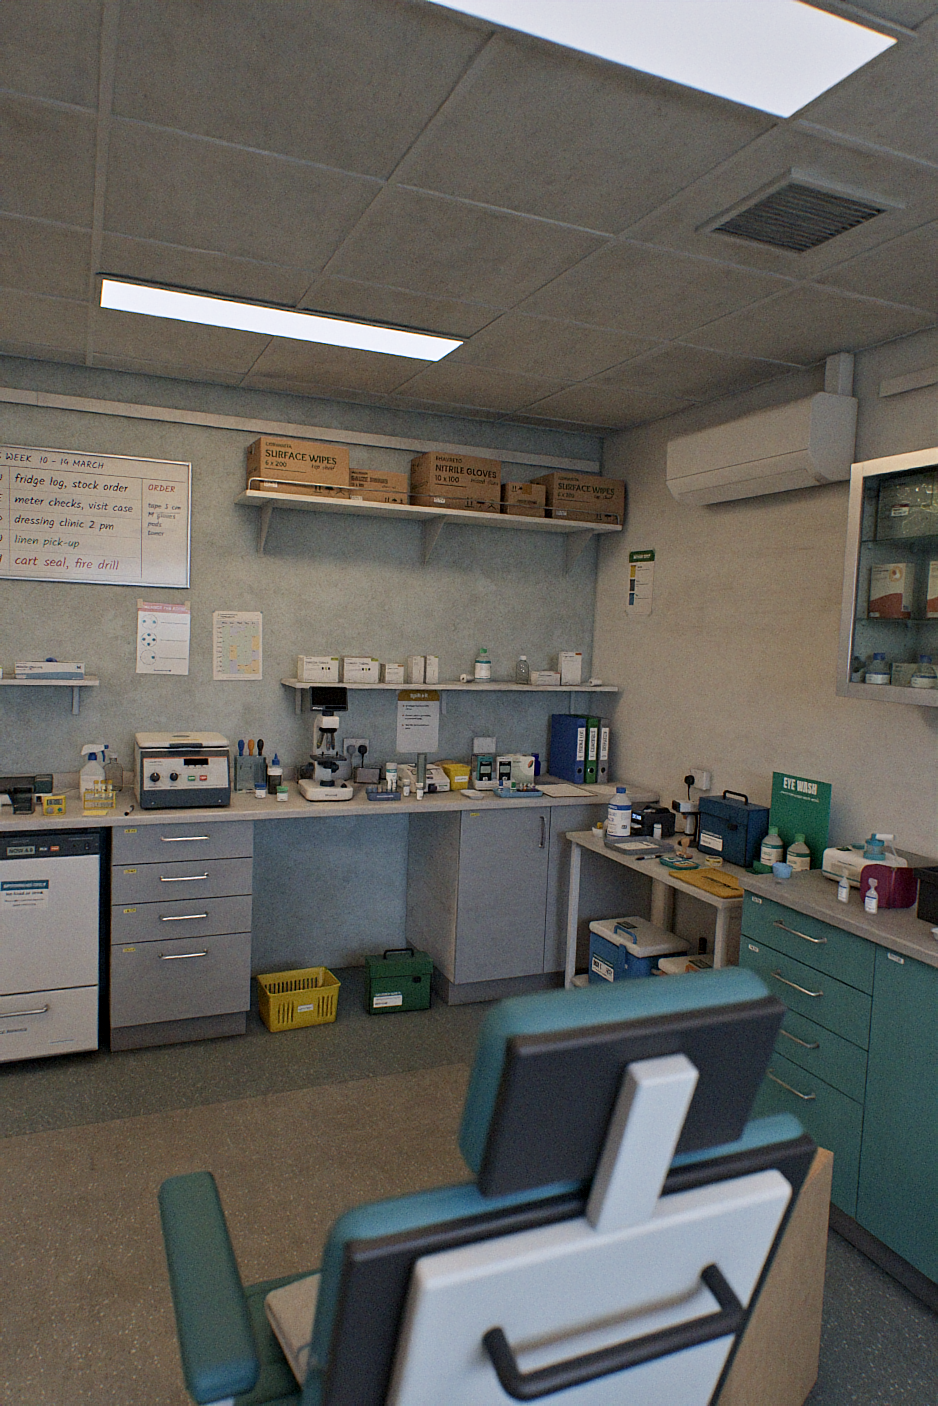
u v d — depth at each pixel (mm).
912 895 2479
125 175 2069
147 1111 2979
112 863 3255
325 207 2189
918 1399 1958
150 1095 3079
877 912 2433
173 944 3362
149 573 3807
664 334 3012
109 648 3776
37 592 3652
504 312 2846
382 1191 2606
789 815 3234
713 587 3799
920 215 2113
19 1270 2237
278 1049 3446
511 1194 838
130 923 3296
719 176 1970
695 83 1621
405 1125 2955
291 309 2877
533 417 4226
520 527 4385
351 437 4070
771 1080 2648
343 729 4199
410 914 4335
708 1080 842
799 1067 2547
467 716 4438
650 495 4218
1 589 3601
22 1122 2886
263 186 2096
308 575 4074
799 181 1947
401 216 2221
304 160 1969
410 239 2351
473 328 3028
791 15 1435
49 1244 2333
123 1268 2258
